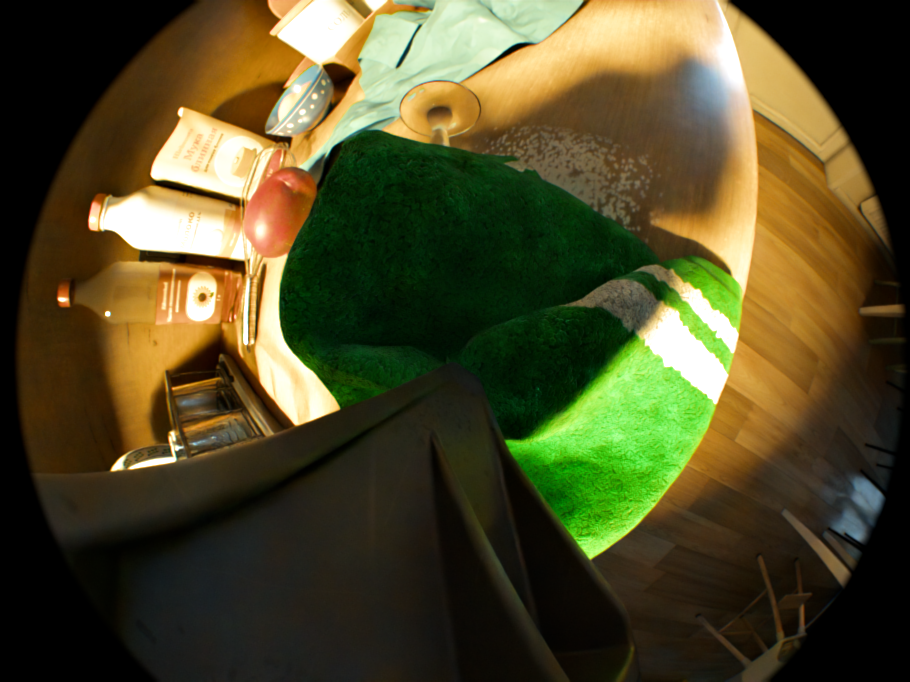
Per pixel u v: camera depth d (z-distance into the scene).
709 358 0.077
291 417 0.240
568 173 0.115
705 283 0.075
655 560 0.793
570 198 0.078
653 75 0.074
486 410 0.066
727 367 0.077
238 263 0.297
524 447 0.105
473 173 0.065
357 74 0.180
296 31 0.093
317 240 0.052
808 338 0.440
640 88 0.083
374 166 0.051
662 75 0.071
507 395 0.079
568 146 0.112
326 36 0.119
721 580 0.589
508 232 0.075
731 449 0.660
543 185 0.076
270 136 0.239
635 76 0.081
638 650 0.750
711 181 0.080
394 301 0.074
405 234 0.062
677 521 0.761
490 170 0.069
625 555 0.862
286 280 0.053
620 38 0.072
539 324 0.074
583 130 0.107
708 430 0.715
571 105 0.106
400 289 0.072
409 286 0.073
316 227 0.051
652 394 0.089
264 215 0.147
